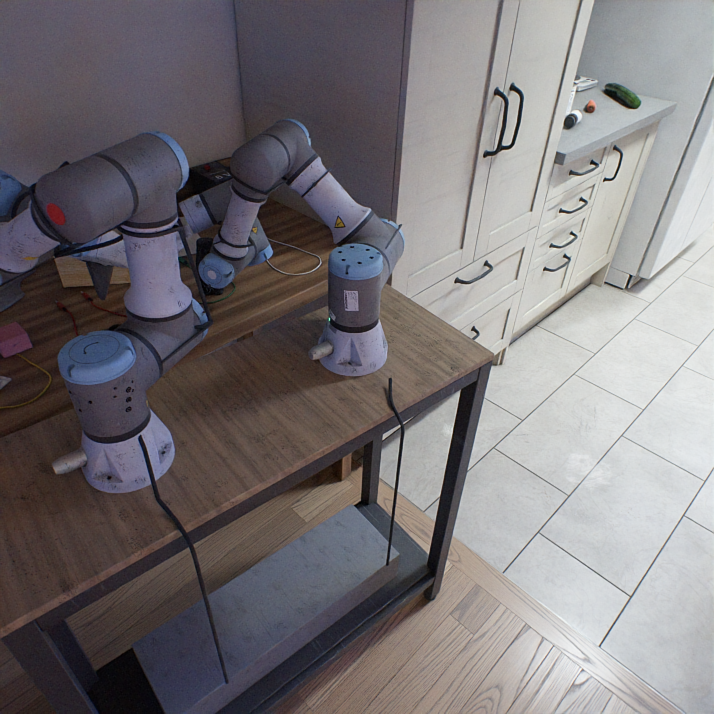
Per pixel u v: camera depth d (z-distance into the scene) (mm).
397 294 1230
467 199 1632
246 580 1380
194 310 840
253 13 1455
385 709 1399
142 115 1461
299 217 1547
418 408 1006
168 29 1410
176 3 1396
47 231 623
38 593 686
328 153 1484
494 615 1592
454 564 1710
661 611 1618
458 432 1204
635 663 1504
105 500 792
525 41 1466
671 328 2714
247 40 1514
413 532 1792
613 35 2492
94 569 712
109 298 1212
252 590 1360
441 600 1621
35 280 1257
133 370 737
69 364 698
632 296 2928
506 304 2166
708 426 2205
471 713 1398
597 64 2586
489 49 1387
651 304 2874
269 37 1452
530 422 2190
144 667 1219
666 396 2333
